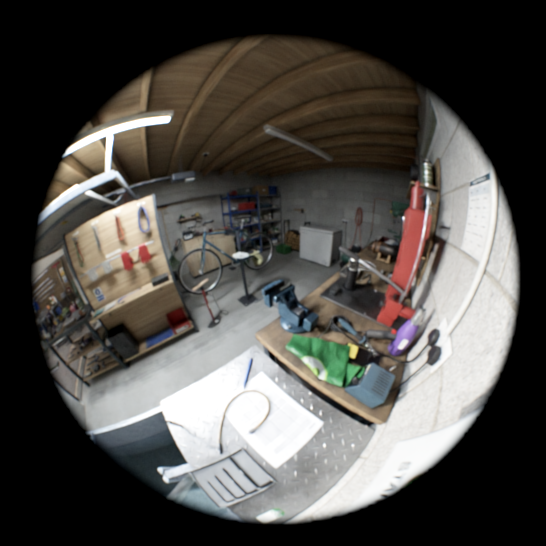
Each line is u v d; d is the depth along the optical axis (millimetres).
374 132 864
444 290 268
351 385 317
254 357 534
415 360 293
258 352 556
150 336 1327
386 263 1185
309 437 247
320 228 3066
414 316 330
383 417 216
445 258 298
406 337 346
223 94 451
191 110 493
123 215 803
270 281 2756
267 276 2937
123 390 671
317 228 3059
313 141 1484
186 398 343
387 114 452
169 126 630
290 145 1747
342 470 120
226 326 1770
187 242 2565
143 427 215
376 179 2021
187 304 2174
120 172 805
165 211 2384
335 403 435
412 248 361
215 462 155
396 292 461
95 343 643
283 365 642
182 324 1590
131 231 930
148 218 1010
